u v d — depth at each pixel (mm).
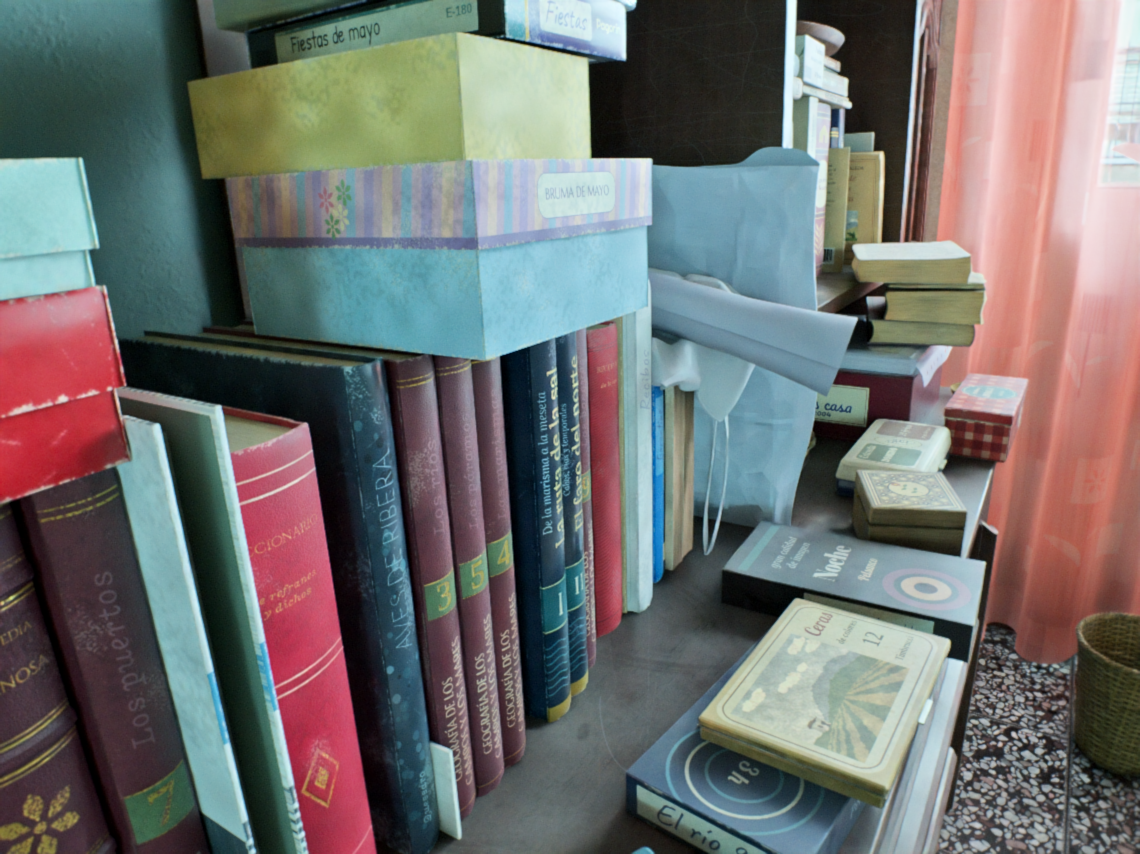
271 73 374
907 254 974
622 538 622
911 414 978
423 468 370
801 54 900
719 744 445
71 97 445
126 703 247
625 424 596
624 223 422
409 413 359
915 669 480
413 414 360
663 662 576
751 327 591
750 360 611
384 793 407
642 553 628
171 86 495
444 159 336
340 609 380
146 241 496
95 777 259
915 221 1581
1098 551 1597
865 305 1266
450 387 378
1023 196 1421
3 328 195
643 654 586
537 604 491
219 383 382
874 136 1186
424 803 407
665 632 614
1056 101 1389
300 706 313
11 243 190
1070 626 1624
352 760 347
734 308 599
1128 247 1357
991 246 1482
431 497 377
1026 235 1443
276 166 391
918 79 1434
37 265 197
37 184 193
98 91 458
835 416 1023
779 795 408
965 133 1533
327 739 328
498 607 442
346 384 331
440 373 374
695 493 810
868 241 1193
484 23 343
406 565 374
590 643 565
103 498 233
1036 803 1323
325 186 365
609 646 598
